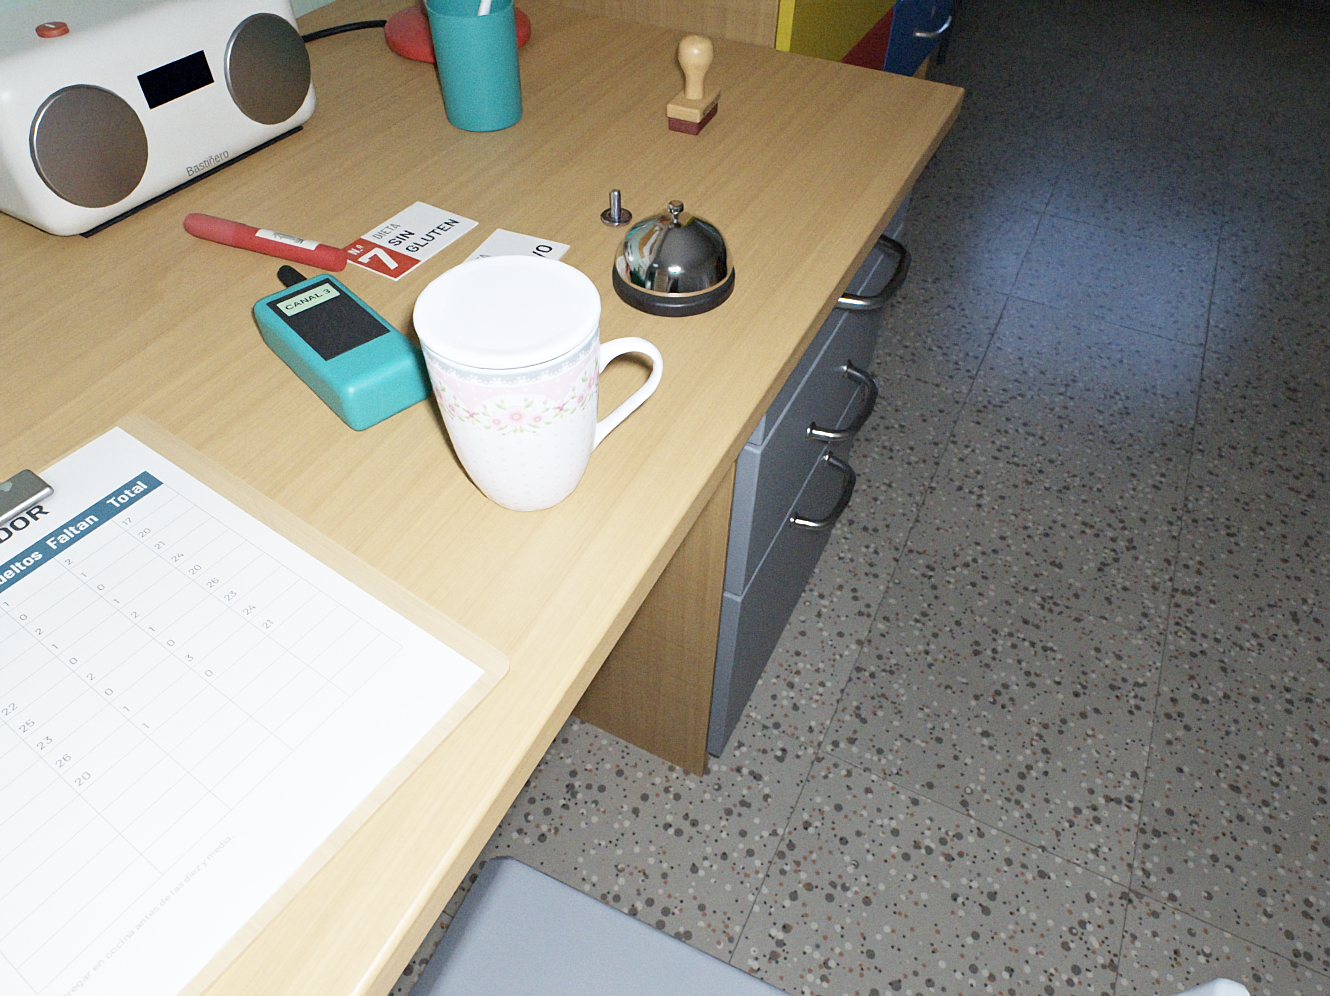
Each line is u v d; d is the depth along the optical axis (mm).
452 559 445
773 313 592
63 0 633
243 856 338
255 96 700
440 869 341
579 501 473
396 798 360
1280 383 1717
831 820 1111
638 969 609
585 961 610
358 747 370
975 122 2494
